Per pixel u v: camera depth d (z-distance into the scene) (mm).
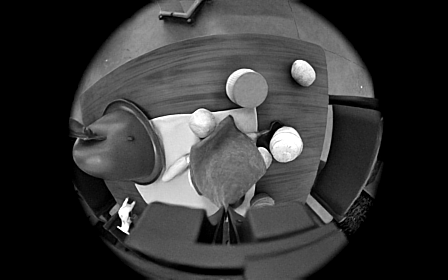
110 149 143
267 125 216
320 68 170
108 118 156
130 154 176
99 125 137
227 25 672
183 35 696
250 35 157
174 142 228
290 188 272
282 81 187
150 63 171
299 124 214
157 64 174
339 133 245
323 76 176
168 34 680
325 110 201
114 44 626
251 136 201
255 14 618
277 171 252
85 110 192
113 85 179
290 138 167
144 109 204
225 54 172
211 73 184
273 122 202
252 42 163
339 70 739
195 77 186
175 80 187
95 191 273
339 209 216
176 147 231
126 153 169
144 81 184
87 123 207
